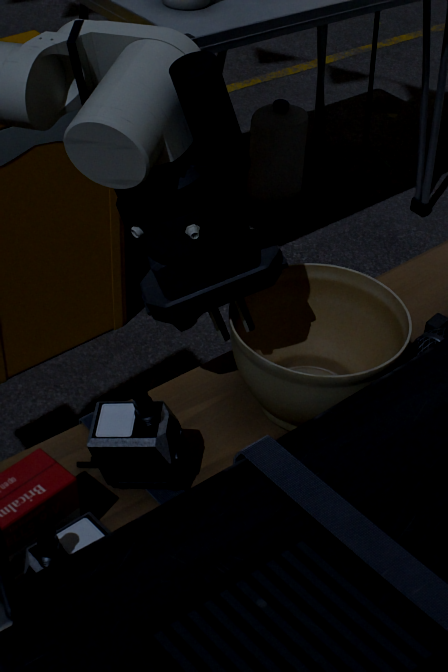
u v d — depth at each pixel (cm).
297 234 244.3
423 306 102.0
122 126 61.5
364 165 278.5
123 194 69.3
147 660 47.7
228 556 54.6
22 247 176.8
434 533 57.2
